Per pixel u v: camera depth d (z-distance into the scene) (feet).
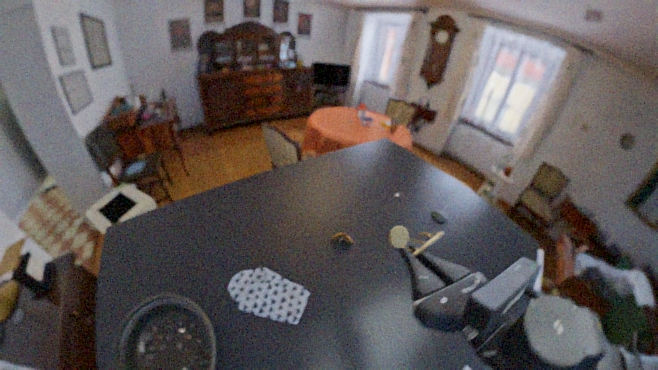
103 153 3.458
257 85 9.312
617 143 2.731
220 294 1.347
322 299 1.435
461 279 0.694
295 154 3.744
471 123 8.410
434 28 7.154
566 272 2.074
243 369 0.955
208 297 1.306
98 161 3.303
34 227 3.297
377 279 1.607
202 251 1.619
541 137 5.247
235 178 7.100
